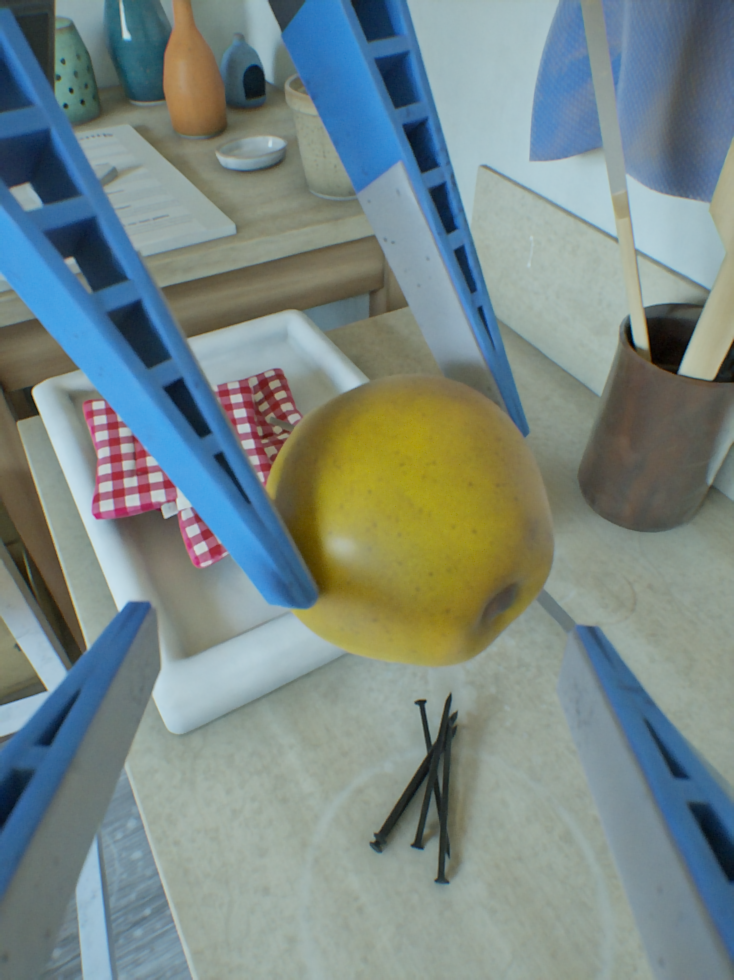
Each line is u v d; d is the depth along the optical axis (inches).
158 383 4.54
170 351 4.60
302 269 35.10
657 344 23.38
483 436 5.32
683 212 23.65
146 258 30.00
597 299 27.90
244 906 16.04
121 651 4.02
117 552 20.69
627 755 3.57
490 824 17.35
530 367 31.19
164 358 4.71
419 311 6.62
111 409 23.16
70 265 28.72
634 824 3.43
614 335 27.77
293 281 35.29
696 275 24.05
